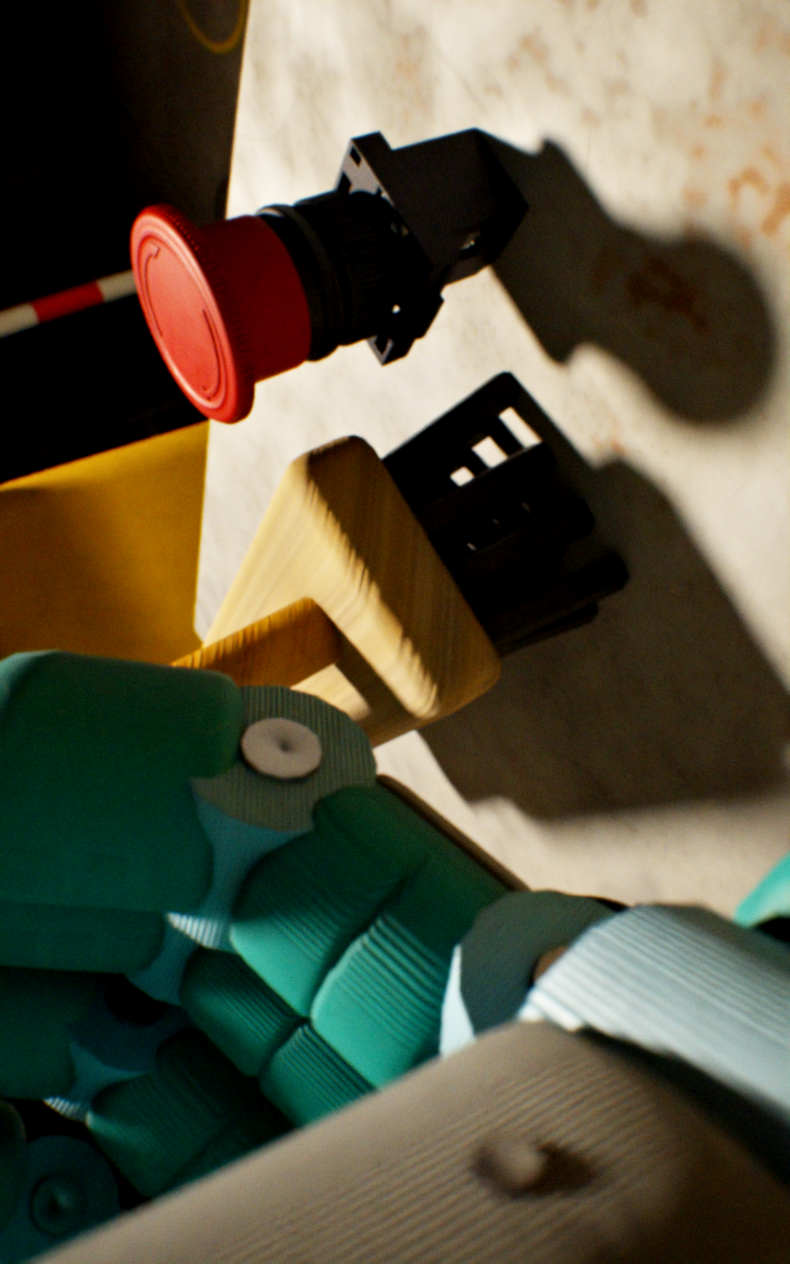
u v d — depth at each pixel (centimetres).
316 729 6.6
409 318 18.3
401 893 5.7
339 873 5.7
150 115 228.1
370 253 16.9
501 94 17.6
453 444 21.0
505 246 19.5
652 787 24.7
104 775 5.8
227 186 204.9
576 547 22.4
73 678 6.1
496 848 36.0
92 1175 8.3
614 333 18.1
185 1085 7.8
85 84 252.8
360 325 17.6
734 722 20.7
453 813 38.1
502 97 17.6
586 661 24.4
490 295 20.7
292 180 25.2
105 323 341.7
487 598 27.2
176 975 7.7
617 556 21.3
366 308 17.3
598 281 17.8
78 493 73.2
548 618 20.7
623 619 22.2
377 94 20.5
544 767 29.3
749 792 21.4
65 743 5.8
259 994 7.1
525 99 17.1
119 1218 8.3
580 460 20.8
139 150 243.6
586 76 15.8
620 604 22.1
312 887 5.7
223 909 6.3
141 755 5.9
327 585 20.0
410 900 5.6
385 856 5.8
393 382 25.8
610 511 20.7
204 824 5.9
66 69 259.1
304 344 16.9
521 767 30.7
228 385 16.2
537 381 20.7
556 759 28.4
